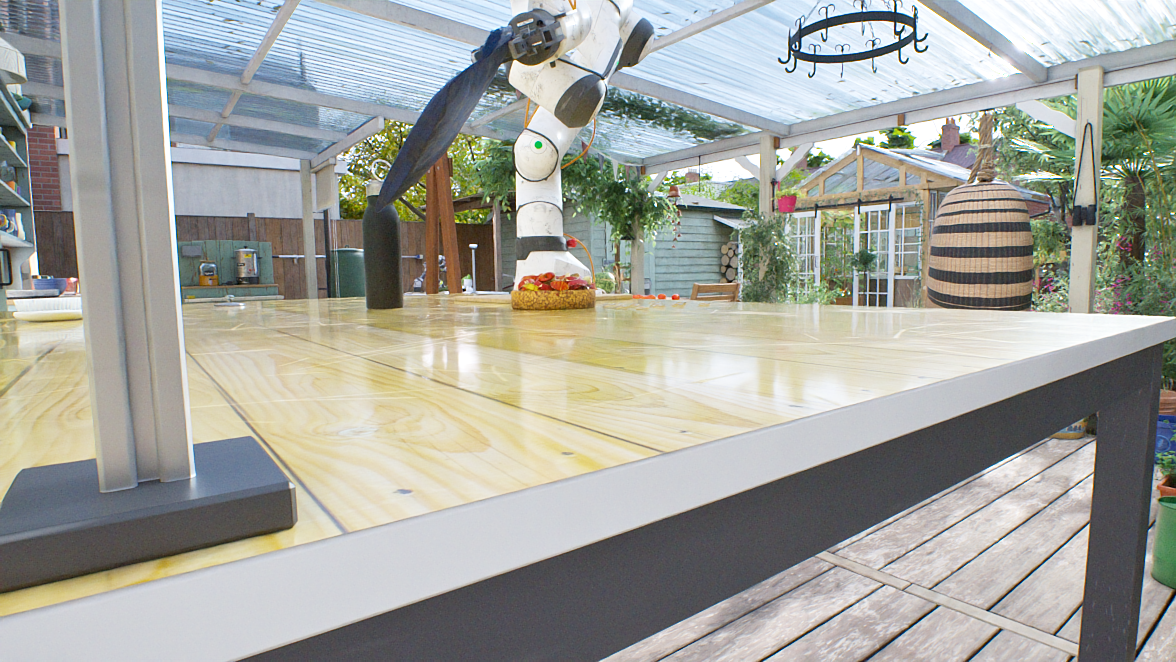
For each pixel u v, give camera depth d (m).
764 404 0.287
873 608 1.731
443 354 0.492
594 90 1.062
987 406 0.404
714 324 0.726
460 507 0.169
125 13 0.141
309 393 0.334
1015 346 0.477
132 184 0.147
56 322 0.995
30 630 0.115
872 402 0.295
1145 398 0.703
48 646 0.116
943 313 0.839
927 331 0.603
